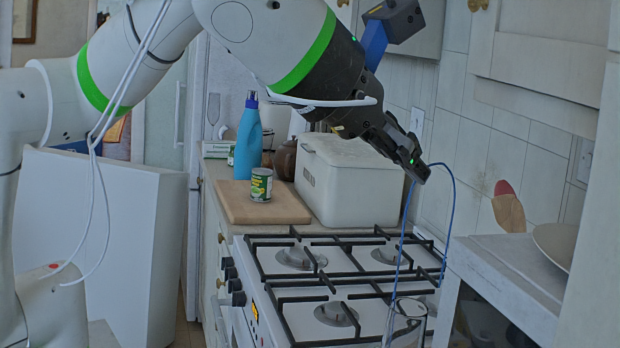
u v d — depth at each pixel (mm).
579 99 640
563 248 745
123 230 2294
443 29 1531
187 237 2655
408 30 590
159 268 2367
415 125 1689
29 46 4988
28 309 889
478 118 1362
